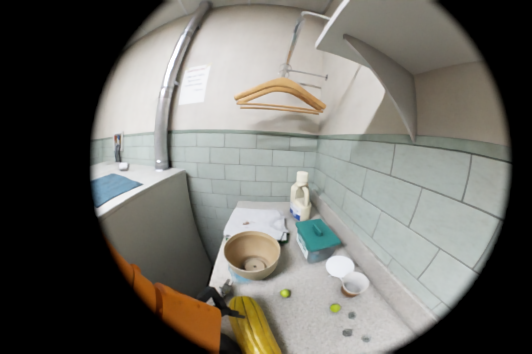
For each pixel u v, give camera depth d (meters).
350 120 0.497
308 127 0.824
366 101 0.395
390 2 0.051
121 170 0.293
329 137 0.669
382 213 0.309
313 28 0.690
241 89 0.682
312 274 0.316
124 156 0.437
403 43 0.120
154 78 0.447
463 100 0.094
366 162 0.399
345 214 0.492
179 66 0.479
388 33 0.113
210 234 0.771
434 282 0.091
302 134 0.815
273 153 0.796
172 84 0.478
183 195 0.602
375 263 0.271
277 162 0.811
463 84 0.082
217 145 0.703
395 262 0.219
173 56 0.392
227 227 0.440
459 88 0.094
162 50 0.393
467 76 0.065
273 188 0.832
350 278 0.264
